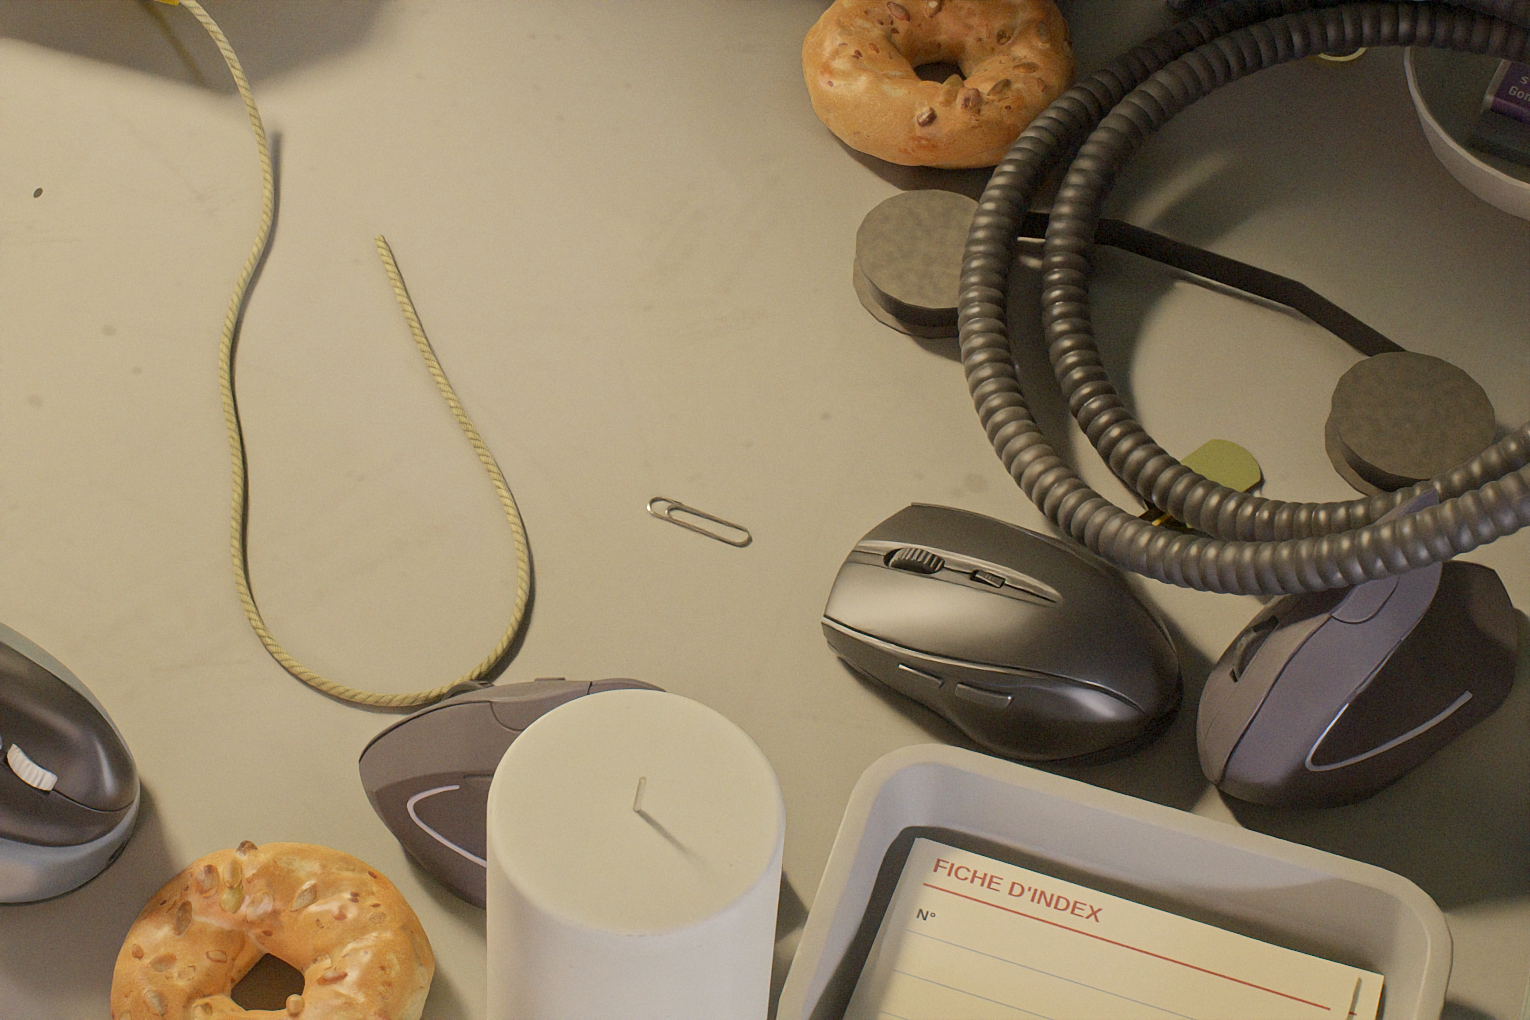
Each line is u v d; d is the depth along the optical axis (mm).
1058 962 1130
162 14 1380
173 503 1244
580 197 1328
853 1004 1125
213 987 1114
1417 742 1179
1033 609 1174
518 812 993
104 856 1144
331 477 1251
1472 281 1310
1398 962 1129
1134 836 1143
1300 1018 1119
